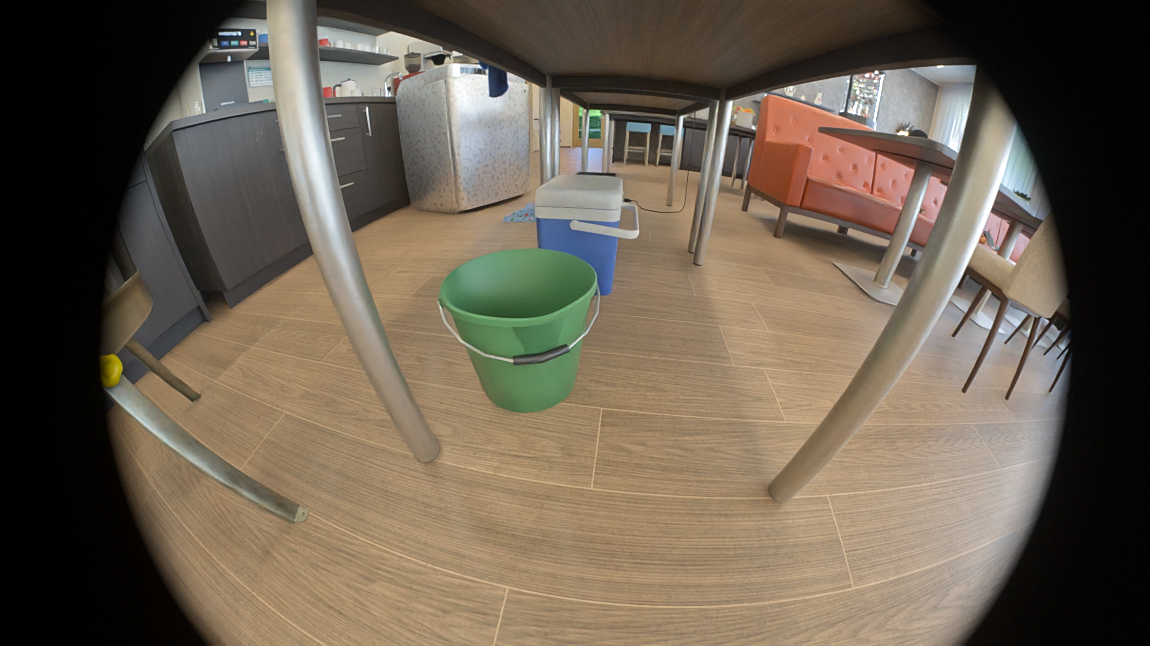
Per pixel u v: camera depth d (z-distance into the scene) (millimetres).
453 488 480
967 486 395
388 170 1855
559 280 676
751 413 631
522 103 1833
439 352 767
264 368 669
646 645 299
